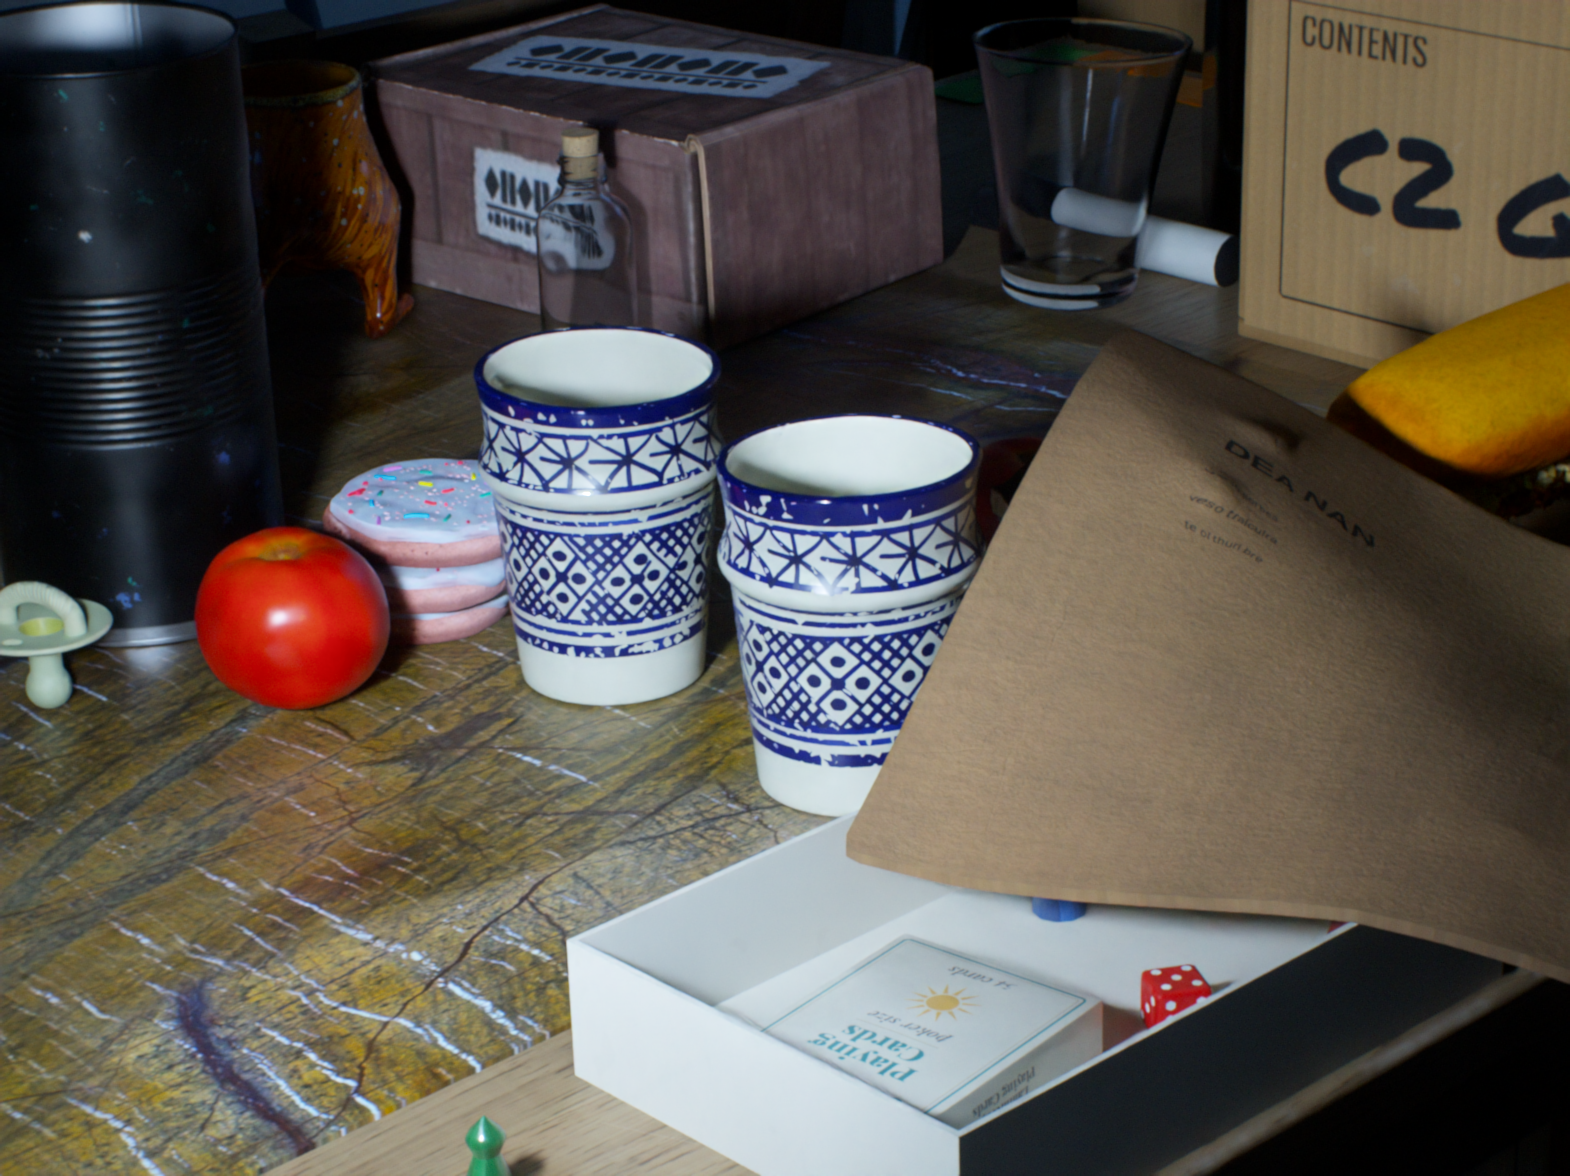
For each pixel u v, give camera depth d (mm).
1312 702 1060
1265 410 1187
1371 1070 978
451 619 1254
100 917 1079
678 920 996
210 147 1215
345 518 1254
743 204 1511
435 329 1567
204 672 1241
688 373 1209
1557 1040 1118
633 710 1199
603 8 1700
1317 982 958
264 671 1175
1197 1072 933
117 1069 997
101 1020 1022
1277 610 1092
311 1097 979
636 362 1221
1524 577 1173
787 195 1531
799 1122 919
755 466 1127
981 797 1032
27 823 1139
